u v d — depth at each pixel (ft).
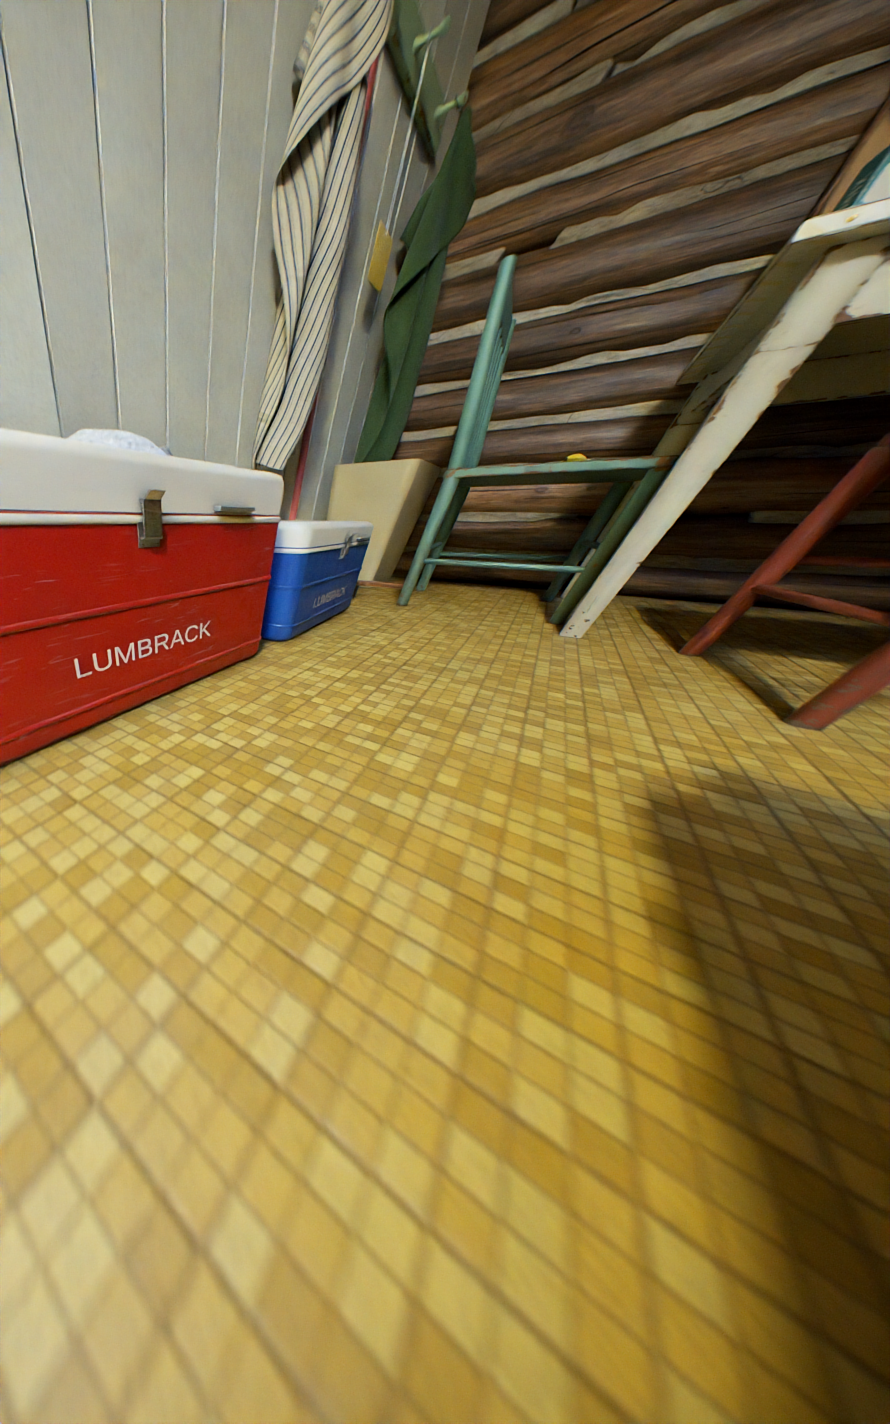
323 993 0.689
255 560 1.867
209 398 2.796
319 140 2.214
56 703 1.334
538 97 3.252
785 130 2.710
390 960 0.741
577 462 2.645
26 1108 0.553
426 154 3.351
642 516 2.318
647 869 0.935
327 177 2.333
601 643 2.653
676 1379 0.380
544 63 3.132
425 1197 0.482
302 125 2.133
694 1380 0.379
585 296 3.570
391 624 3.123
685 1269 0.436
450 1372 0.383
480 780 1.253
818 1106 0.557
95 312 2.015
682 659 2.351
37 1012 0.661
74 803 1.148
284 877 0.912
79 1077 0.584
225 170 2.180
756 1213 0.471
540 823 1.076
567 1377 0.381
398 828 1.058
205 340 2.563
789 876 0.918
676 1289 0.424
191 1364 0.386
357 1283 0.427
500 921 0.813
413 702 1.788
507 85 3.277
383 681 2.020
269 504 1.747
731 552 3.695
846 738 1.501
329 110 2.156
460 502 3.957
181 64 1.822
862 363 2.687
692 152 2.939
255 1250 0.446
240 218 2.370
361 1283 0.427
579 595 2.970
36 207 1.671
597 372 3.690
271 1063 0.600
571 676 2.091
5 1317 0.409
